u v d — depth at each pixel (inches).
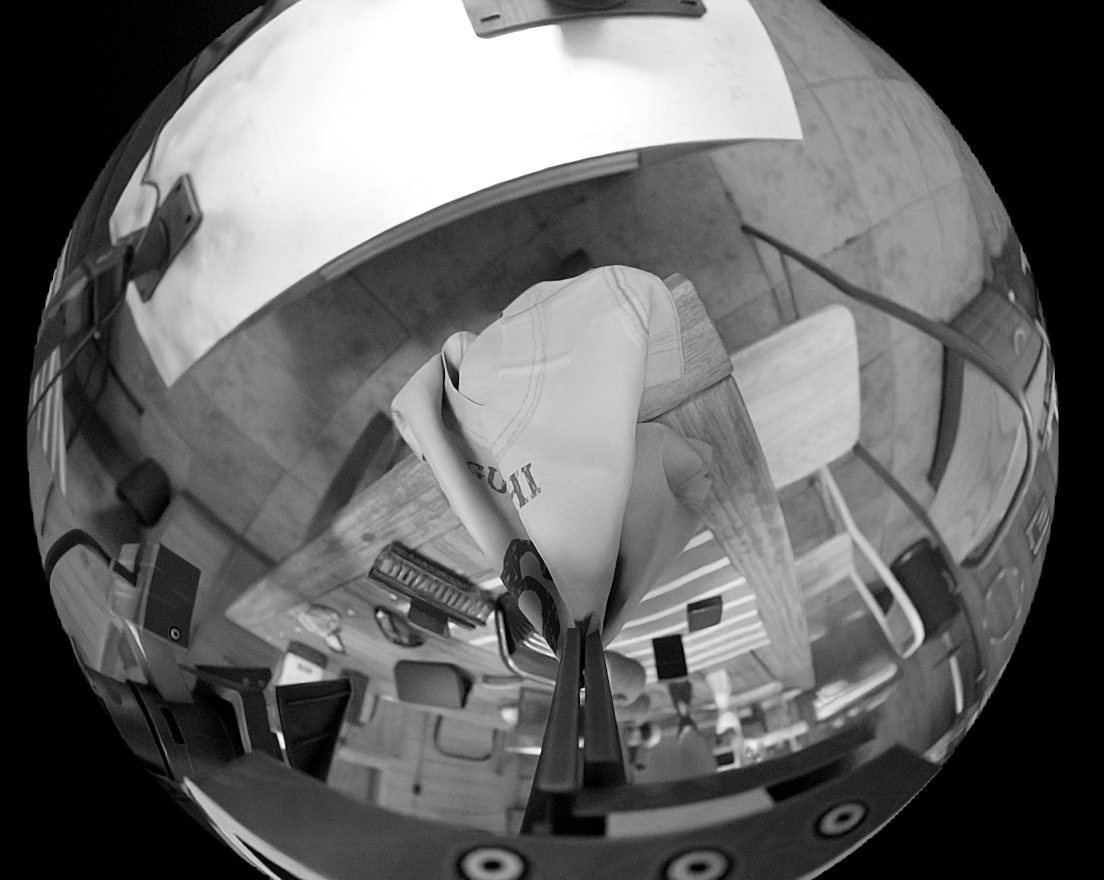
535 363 6.37
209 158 6.77
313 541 10.93
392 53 6.01
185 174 6.61
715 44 5.52
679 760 30.75
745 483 8.72
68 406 30.26
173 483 54.14
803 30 10.97
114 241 6.93
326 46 5.20
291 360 37.74
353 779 61.93
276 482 51.06
